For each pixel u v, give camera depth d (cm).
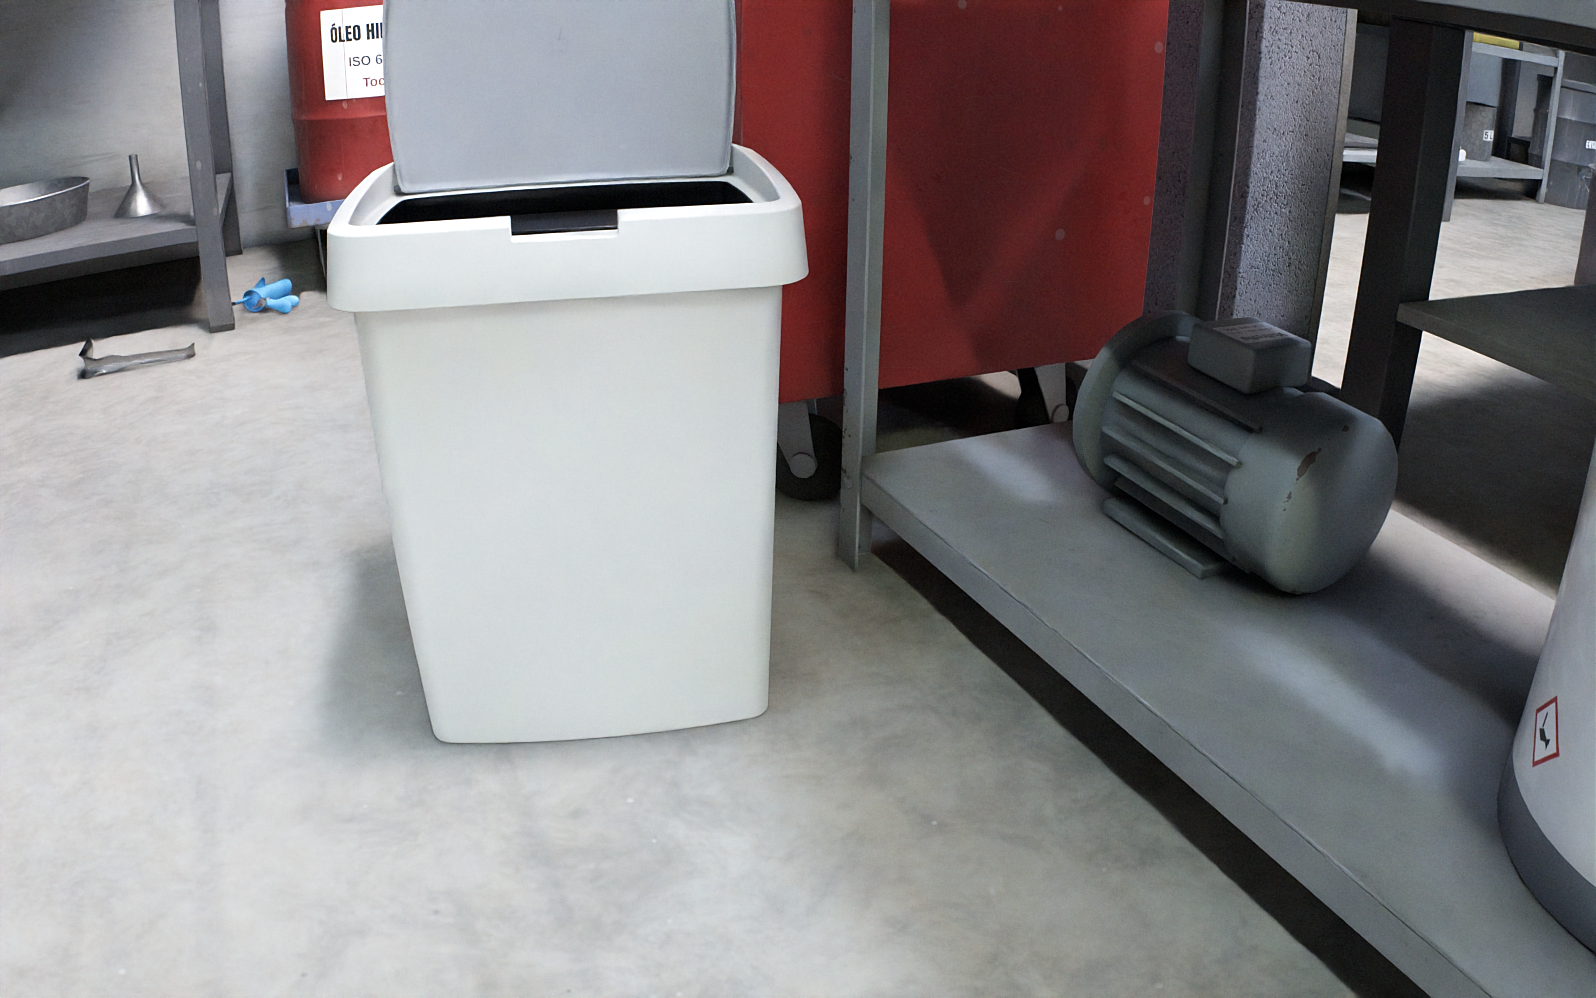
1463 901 50.3
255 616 93.8
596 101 81.9
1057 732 81.3
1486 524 112.0
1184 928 63.0
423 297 62.7
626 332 67.3
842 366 106.8
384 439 68.3
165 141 211.2
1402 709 65.9
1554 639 51.0
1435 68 100.1
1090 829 71.6
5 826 66.5
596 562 73.8
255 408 139.8
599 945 62.3
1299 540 73.1
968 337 111.4
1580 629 47.5
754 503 74.8
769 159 95.5
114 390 147.2
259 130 219.2
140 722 78.9
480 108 80.5
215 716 80.4
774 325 70.2
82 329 176.4
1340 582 80.8
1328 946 60.6
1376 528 77.1
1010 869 68.4
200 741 77.4
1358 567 82.9
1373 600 78.3
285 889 64.6
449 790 74.4
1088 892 66.3
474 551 72.1
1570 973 44.7
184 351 158.0
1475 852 53.5
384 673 86.9
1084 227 111.9
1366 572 82.2
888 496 94.8
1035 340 115.0
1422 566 82.9
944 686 86.8
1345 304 193.0
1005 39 99.8
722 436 72.0
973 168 104.0
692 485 72.9
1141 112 109.2
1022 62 101.5
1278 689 68.5
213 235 164.9
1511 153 390.8
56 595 95.5
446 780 75.4
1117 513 89.1
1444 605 77.4
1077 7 101.4
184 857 66.2
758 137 94.3
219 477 120.2
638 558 74.3
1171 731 65.7
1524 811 51.6
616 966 60.9
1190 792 74.6
